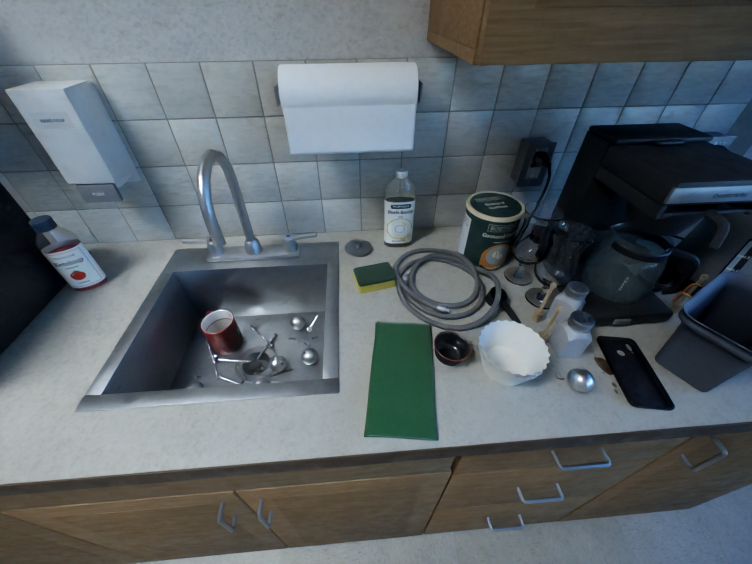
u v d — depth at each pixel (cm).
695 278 74.6
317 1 62.4
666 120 82.2
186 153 78.7
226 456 50.4
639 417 54.5
